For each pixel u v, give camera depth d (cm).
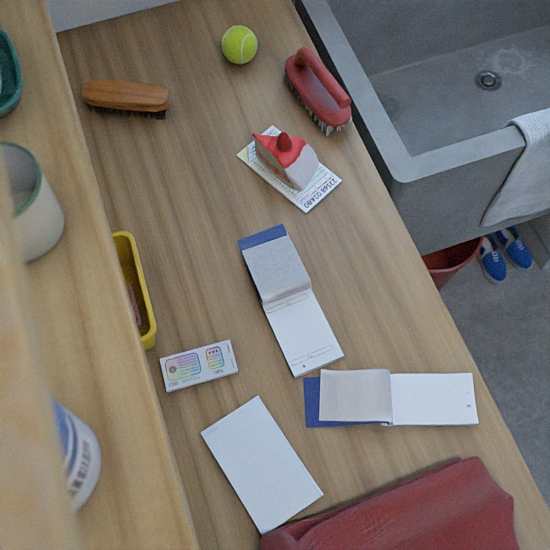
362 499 84.2
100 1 122.1
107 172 110.2
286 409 92.6
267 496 86.9
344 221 105.7
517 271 200.7
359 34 145.7
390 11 142.7
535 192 131.5
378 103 118.5
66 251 62.1
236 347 96.6
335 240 104.2
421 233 132.5
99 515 51.9
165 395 93.6
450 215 129.6
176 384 93.3
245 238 104.4
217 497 87.6
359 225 105.3
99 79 119.0
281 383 94.2
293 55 115.8
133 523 51.6
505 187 124.6
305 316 98.0
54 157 66.8
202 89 117.8
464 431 91.0
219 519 86.4
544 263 197.1
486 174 119.1
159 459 53.7
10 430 21.0
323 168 109.6
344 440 90.6
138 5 125.8
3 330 22.5
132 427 54.9
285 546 78.1
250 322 98.3
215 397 93.4
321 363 94.4
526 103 155.8
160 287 101.0
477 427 91.2
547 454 177.0
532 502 86.9
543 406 182.6
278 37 123.0
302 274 99.0
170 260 103.0
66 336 58.4
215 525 86.0
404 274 101.5
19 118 69.0
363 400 91.3
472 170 115.7
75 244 62.4
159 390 94.0
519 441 178.6
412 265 102.1
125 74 119.5
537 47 163.3
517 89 157.6
